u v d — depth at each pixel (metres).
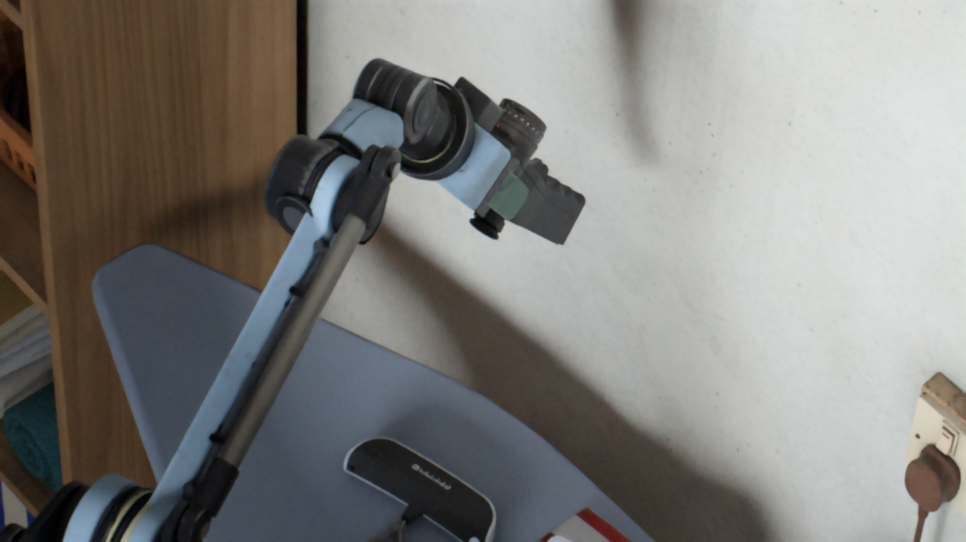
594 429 2.409
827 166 1.995
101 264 2.408
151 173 2.399
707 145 2.097
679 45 2.070
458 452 2.253
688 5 2.040
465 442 2.263
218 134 2.449
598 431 2.405
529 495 2.231
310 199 1.644
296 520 2.171
